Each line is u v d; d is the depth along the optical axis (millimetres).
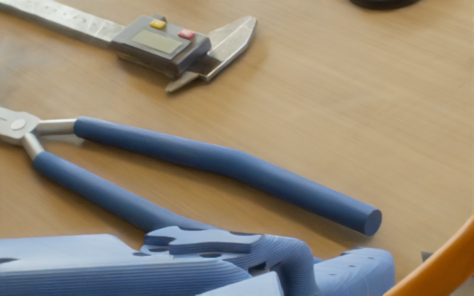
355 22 613
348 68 581
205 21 653
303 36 615
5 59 677
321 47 602
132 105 605
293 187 500
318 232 493
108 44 654
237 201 522
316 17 626
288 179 503
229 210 519
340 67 584
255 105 577
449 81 552
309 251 177
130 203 520
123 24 674
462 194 488
